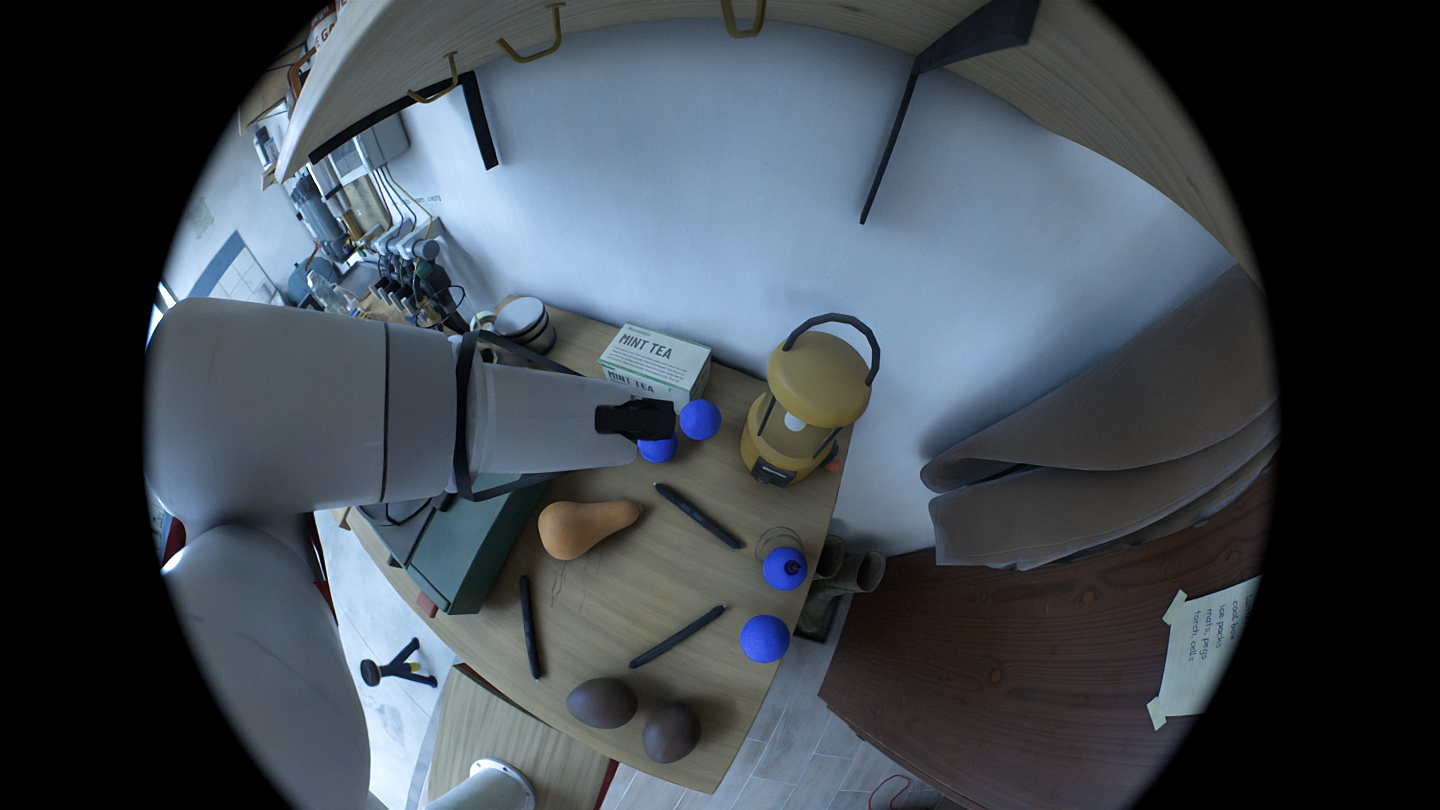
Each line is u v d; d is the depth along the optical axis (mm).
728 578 347
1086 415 153
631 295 455
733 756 243
